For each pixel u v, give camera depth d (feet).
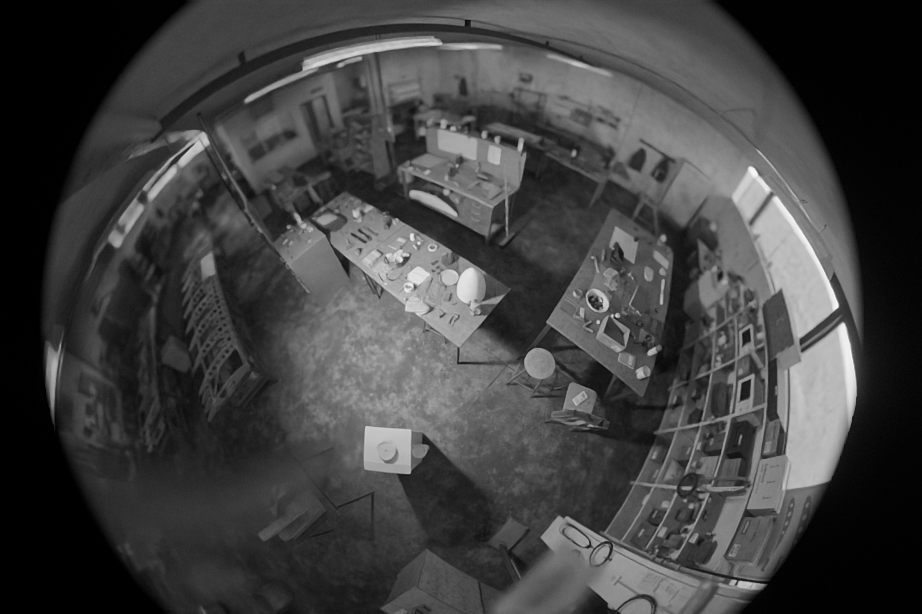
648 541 3.685
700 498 3.457
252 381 8.088
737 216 7.504
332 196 14.802
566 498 6.916
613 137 13.890
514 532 6.331
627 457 7.384
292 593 3.982
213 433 7.522
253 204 14.247
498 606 0.865
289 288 11.553
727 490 2.124
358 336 10.215
